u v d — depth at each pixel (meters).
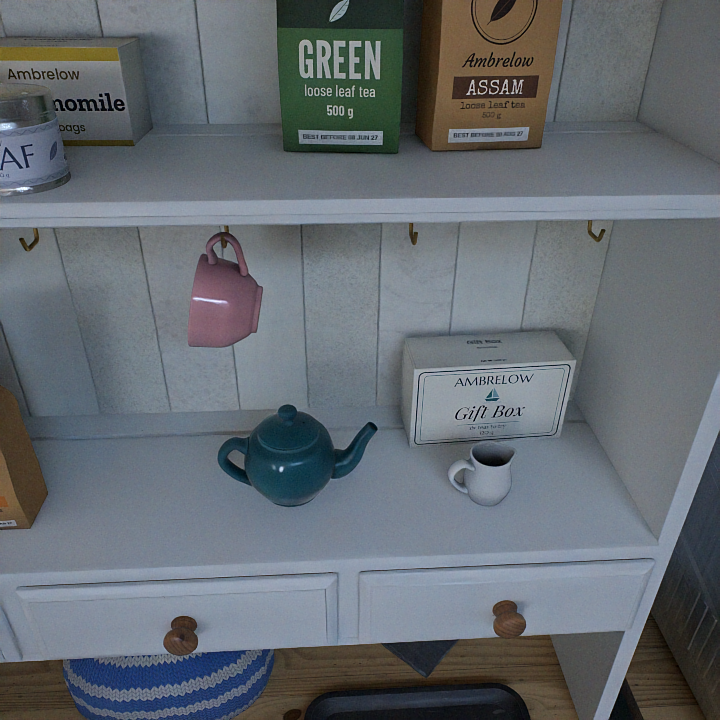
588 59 0.678
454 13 0.535
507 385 0.787
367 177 0.527
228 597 0.680
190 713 0.884
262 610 0.695
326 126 0.574
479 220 0.501
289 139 0.585
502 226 0.770
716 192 0.502
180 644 0.669
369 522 0.714
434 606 0.709
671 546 0.700
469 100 0.572
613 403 0.792
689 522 0.939
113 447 0.819
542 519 0.720
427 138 0.606
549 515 0.725
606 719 0.879
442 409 0.795
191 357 0.839
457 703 0.941
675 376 0.651
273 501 0.721
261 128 0.672
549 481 0.772
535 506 0.737
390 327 0.834
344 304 0.812
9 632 0.700
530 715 0.934
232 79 0.667
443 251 0.782
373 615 0.711
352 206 0.486
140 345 0.825
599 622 0.743
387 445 0.827
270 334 0.828
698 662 0.925
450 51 0.548
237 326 0.565
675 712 0.939
